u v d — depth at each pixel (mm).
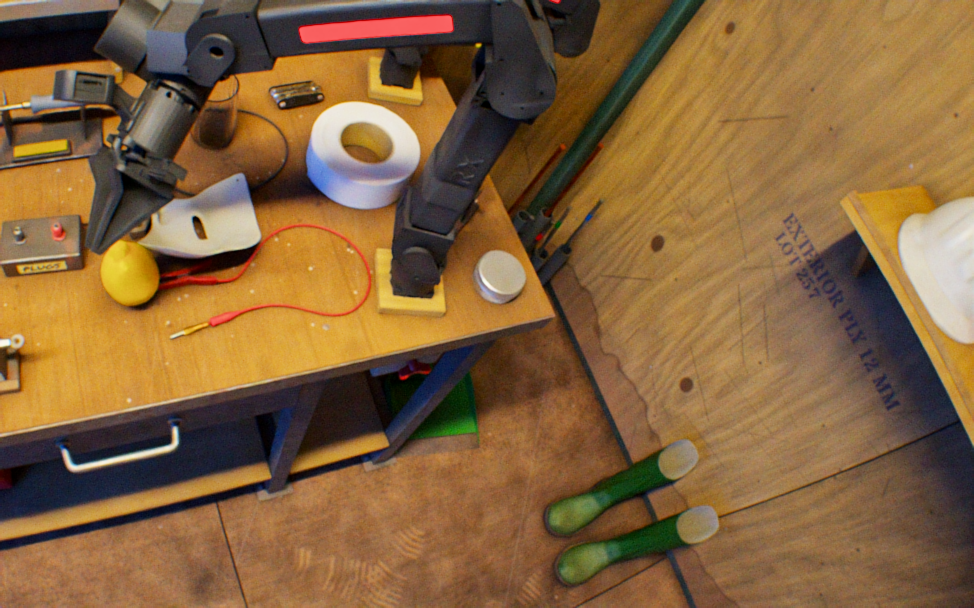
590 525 1712
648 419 1735
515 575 1564
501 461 1722
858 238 1107
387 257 818
